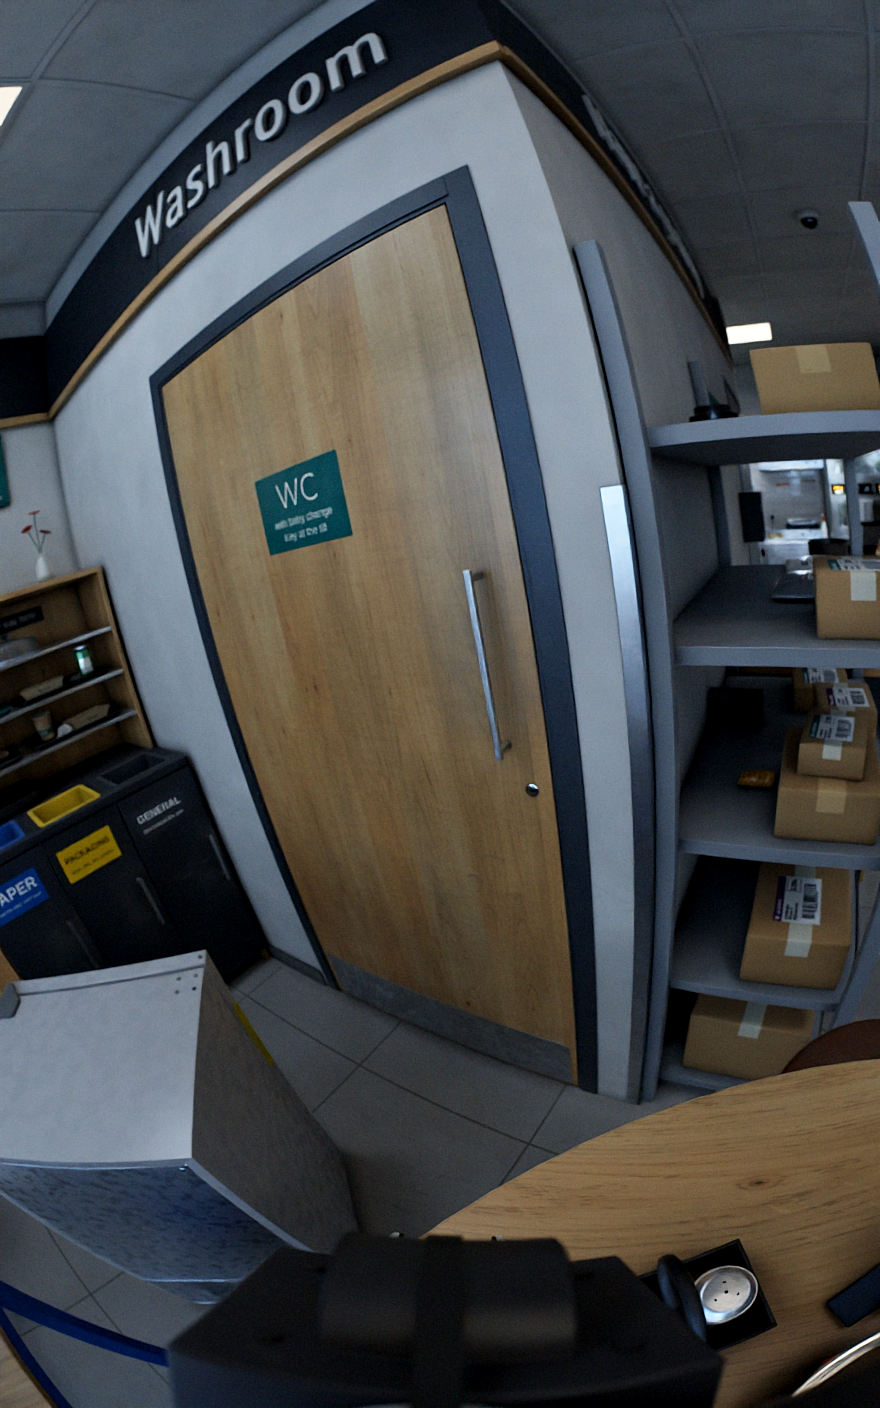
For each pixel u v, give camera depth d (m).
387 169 0.642
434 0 0.376
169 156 0.852
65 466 1.664
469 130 0.543
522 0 0.484
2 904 1.161
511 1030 1.304
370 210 0.696
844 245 1.707
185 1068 0.617
